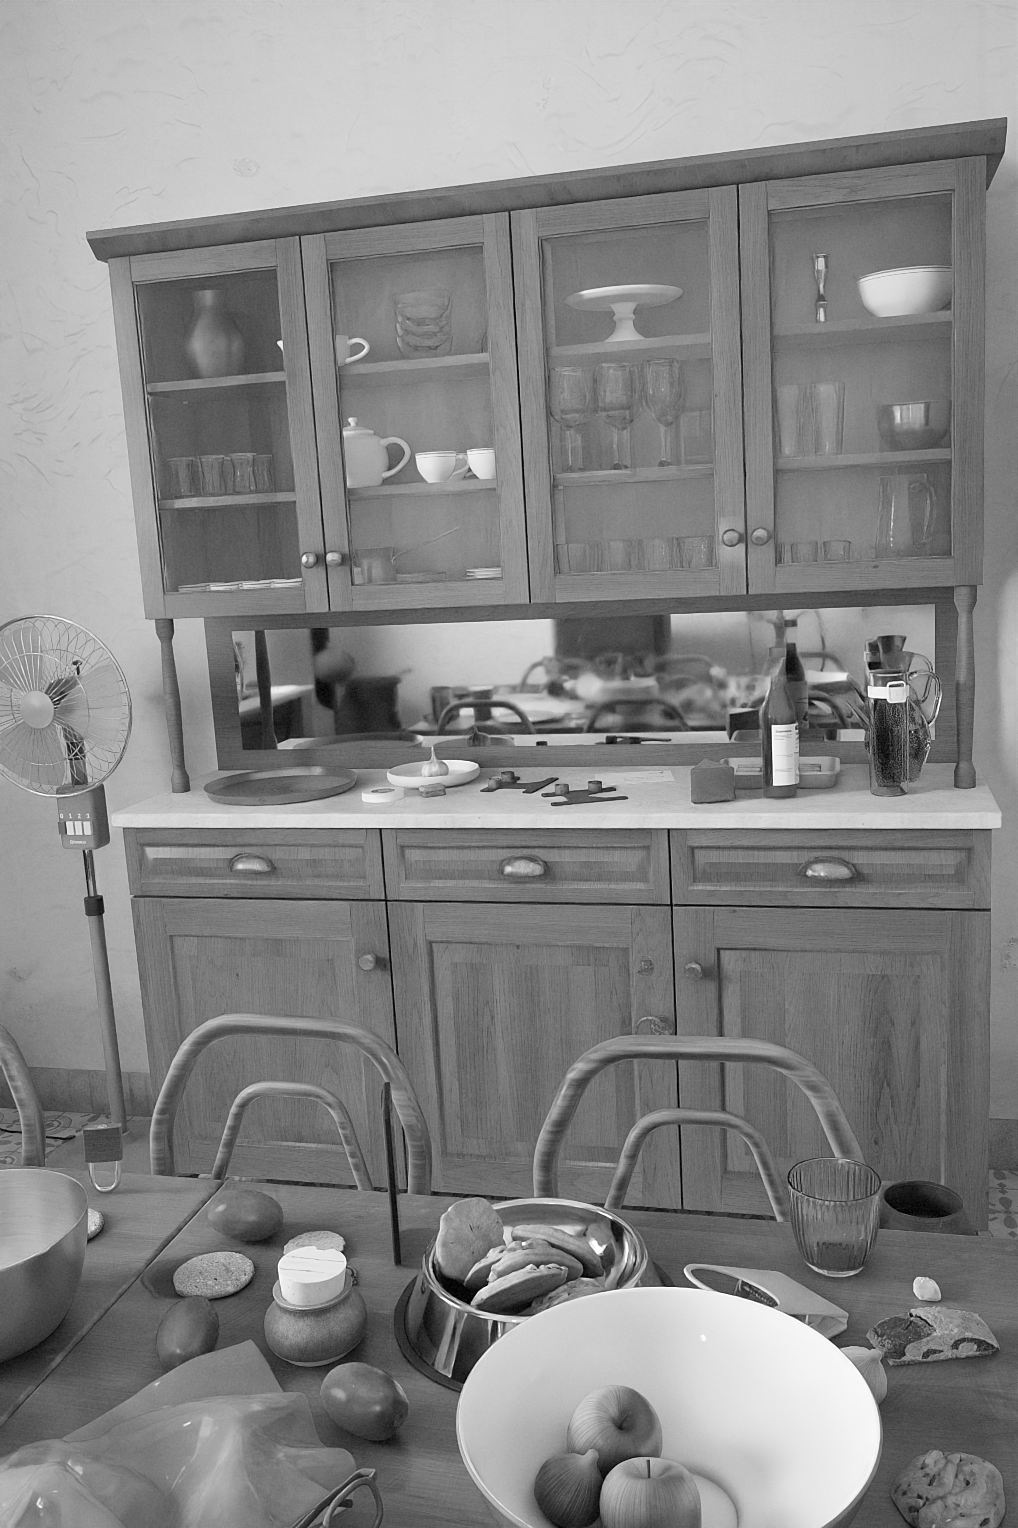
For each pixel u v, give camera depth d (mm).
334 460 2667
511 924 2566
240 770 3145
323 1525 909
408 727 3019
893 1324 1110
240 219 2602
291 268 2616
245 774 2984
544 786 2743
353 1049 2709
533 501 2584
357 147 2854
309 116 2867
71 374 3114
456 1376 1101
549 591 2610
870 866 2378
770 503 2477
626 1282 1131
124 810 2749
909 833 2350
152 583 2815
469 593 2650
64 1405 1101
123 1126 3174
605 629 2867
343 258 2592
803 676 2783
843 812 2362
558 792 2640
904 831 2351
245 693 3103
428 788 2694
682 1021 2518
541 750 2955
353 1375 1041
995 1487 932
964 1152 2432
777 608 2773
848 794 2506
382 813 2577
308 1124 2761
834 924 2413
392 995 2659
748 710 2824
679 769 2846
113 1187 1456
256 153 2910
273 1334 1130
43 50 2985
